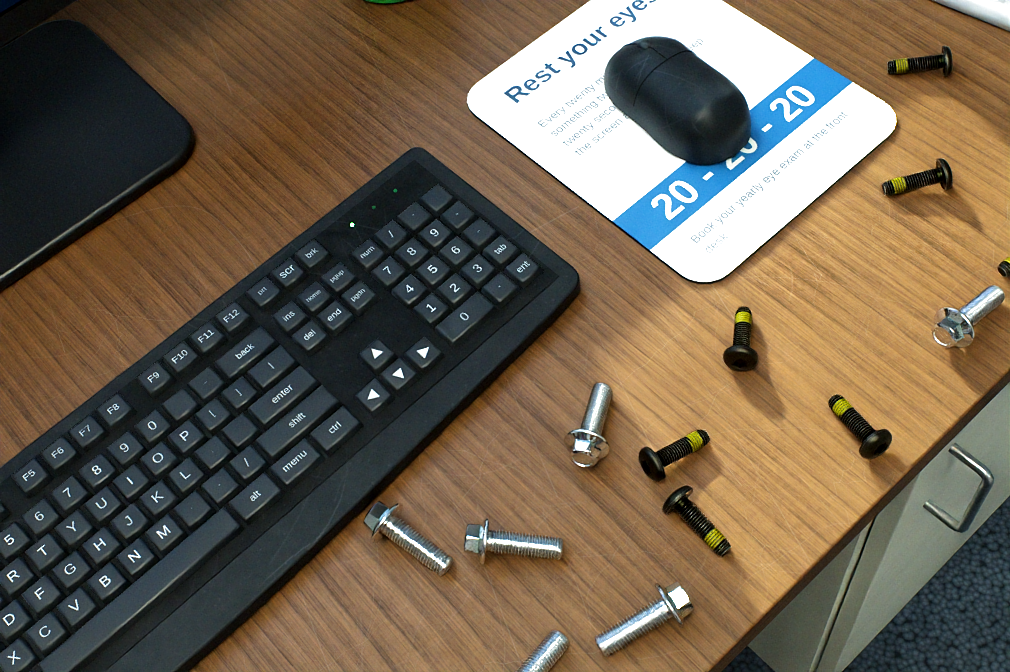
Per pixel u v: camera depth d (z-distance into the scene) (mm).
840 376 690
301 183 806
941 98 793
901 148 774
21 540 656
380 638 633
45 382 740
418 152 784
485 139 812
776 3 854
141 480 670
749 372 697
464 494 673
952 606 1352
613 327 722
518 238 744
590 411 677
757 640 1309
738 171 773
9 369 748
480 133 815
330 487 667
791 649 1240
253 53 877
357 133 826
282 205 798
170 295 767
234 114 846
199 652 626
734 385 693
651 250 746
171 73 874
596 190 776
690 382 697
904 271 724
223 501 663
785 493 655
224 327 720
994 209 742
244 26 894
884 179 762
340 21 887
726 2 859
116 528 657
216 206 803
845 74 812
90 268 784
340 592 649
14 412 730
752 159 777
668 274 739
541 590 639
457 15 878
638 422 687
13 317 769
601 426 674
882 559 962
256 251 779
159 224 799
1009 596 1352
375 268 733
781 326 712
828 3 849
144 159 815
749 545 641
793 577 629
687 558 640
